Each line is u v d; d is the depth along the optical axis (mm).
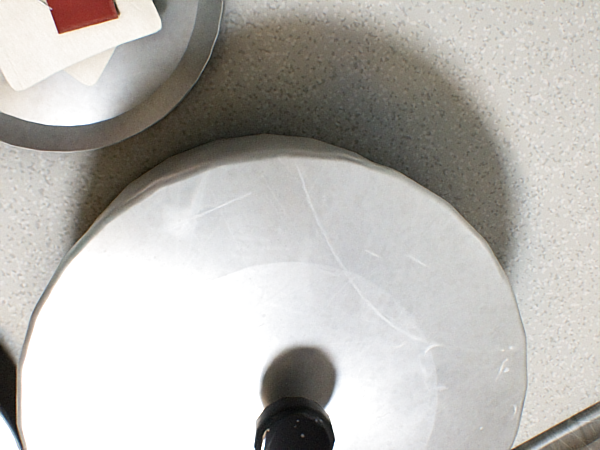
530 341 308
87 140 249
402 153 276
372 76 266
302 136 269
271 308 210
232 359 212
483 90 274
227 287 206
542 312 305
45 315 203
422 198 210
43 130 249
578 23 272
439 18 264
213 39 243
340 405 221
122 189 264
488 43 269
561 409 320
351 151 268
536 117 280
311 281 209
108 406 211
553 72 276
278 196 203
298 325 212
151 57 250
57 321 204
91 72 244
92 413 212
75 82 249
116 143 248
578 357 314
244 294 207
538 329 307
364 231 209
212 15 243
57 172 259
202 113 261
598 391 321
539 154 285
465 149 280
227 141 251
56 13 228
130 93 252
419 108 272
